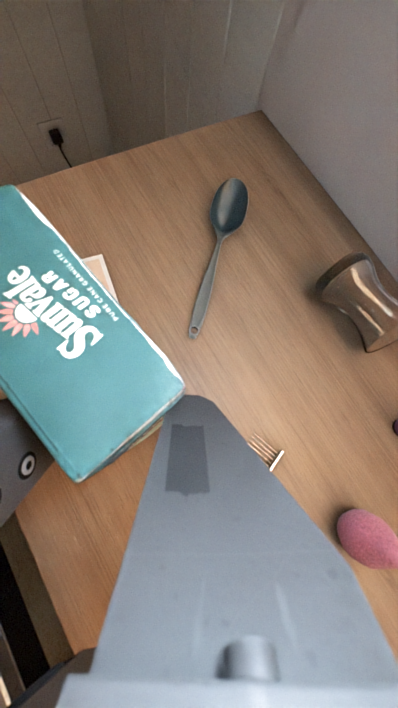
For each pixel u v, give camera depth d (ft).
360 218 1.049
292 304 0.940
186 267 0.927
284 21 0.939
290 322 0.920
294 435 0.818
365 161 0.933
